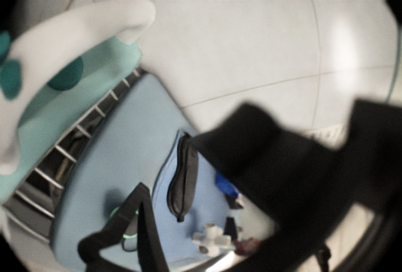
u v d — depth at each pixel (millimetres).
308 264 2287
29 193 206
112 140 162
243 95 306
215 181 441
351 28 99
